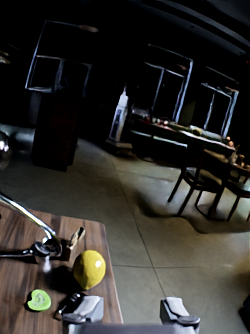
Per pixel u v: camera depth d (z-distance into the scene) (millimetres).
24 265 362
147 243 1827
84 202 2240
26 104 4541
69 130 2686
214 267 1649
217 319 1064
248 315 1044
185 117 5263
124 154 4429
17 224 474
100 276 354
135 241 1816
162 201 2793
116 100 4857
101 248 491
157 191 3087
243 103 5621
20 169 2524
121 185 2955
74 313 92
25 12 3782
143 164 4254
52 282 347
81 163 3365
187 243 1960
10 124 4548
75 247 436
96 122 4957
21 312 257
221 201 3365
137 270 1461
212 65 4924
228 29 3038
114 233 1855
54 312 283
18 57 4146
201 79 5007
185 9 2900
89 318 91
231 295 1307
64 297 322
